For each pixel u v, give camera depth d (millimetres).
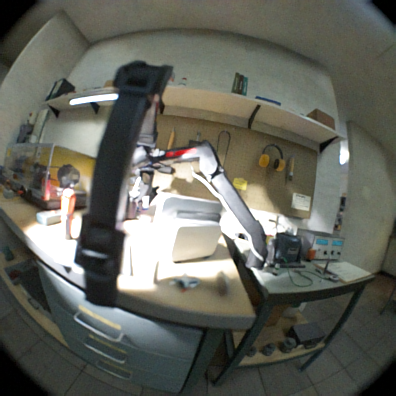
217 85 979
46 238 264
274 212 949
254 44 975
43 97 794
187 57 981
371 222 1591
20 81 396
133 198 611
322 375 264
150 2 594
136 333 246
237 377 452
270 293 355
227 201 474
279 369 465
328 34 541
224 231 978
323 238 643
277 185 949
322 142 928
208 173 484
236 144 952
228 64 978
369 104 1030
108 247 181
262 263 425
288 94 973
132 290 233
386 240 1581
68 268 219
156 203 983
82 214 169
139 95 190
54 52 589
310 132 870
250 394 299
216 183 490
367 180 1593
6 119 431
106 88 751
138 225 669
